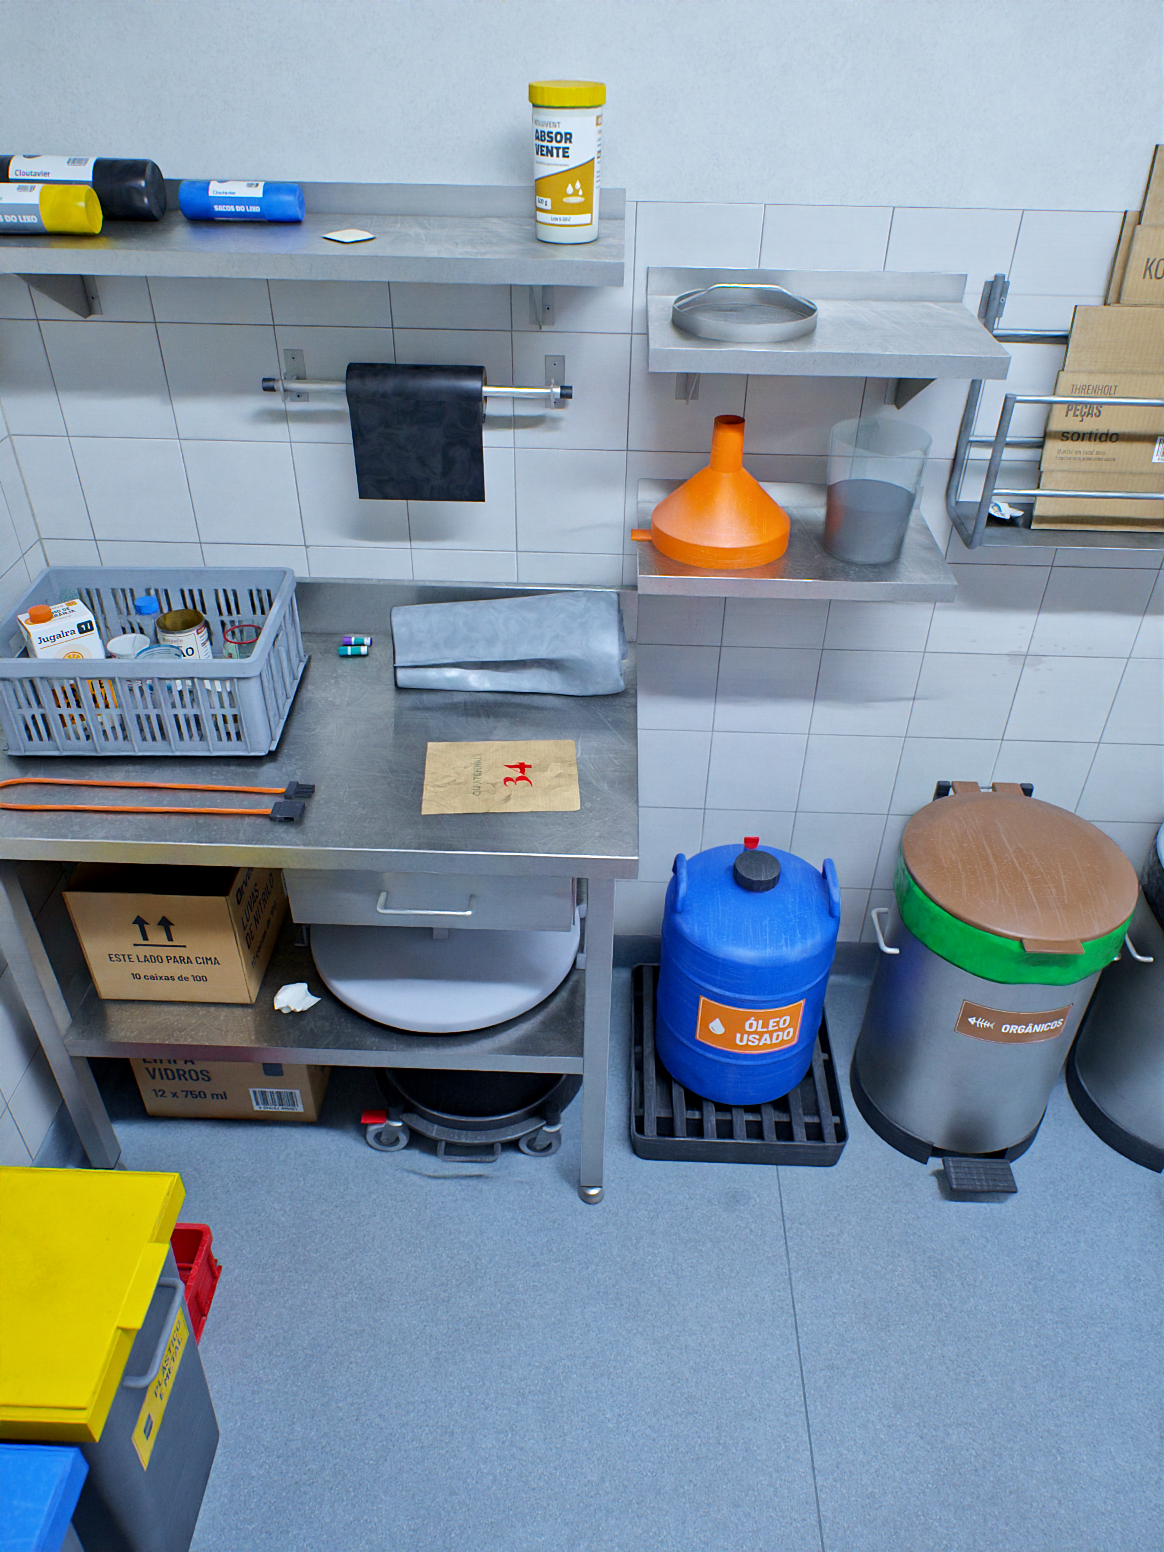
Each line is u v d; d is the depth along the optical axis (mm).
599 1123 1896
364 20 1462
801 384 1721
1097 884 1804
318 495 1854
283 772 1648
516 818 1569
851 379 1714
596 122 1387
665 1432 1723
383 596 1934
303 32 1472
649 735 2117
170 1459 1478
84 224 1429
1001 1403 1764
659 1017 2133
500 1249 1960
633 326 1679
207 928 1772
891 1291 1909
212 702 1688
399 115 1525
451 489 1725
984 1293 1908
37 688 1596
